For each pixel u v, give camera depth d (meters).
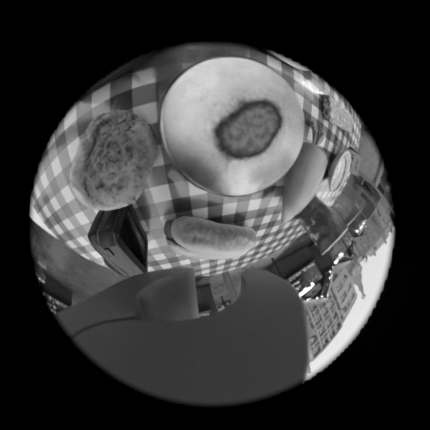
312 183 0.090
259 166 0.053
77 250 0.106
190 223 0.111
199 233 0.110
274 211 0.172
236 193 0.061
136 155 0.061
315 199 0.178
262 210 0.161
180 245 0.117
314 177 0.086
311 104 0.052
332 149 0.102
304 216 0.194
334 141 0.090
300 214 0.205
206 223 0.117
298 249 5.004
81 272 1.686
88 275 1.852
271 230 0.213
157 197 0.103
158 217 0.120
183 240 0.106
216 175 0.051
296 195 0.106
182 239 0.106
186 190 0.108
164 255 0.173
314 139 0.075
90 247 0.113
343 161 0.112
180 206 0.119
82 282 2.039
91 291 2.654
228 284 1.070
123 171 0.055
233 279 4.619
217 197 0.124
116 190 0.052
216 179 0.052
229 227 0.130
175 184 0.100
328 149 0.102
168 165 0.086
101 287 2.493
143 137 0.058
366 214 3.279
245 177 0.056
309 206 0.182
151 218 0.118
